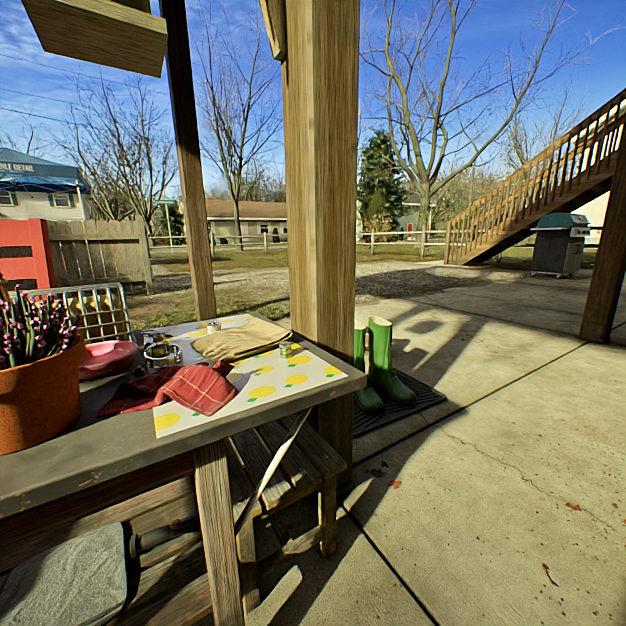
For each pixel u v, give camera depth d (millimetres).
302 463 671
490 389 1525
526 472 993
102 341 587
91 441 328
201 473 386
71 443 325
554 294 3803
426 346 2128
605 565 712
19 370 290
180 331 711
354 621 618
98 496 337
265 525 829
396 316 2928
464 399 1438
